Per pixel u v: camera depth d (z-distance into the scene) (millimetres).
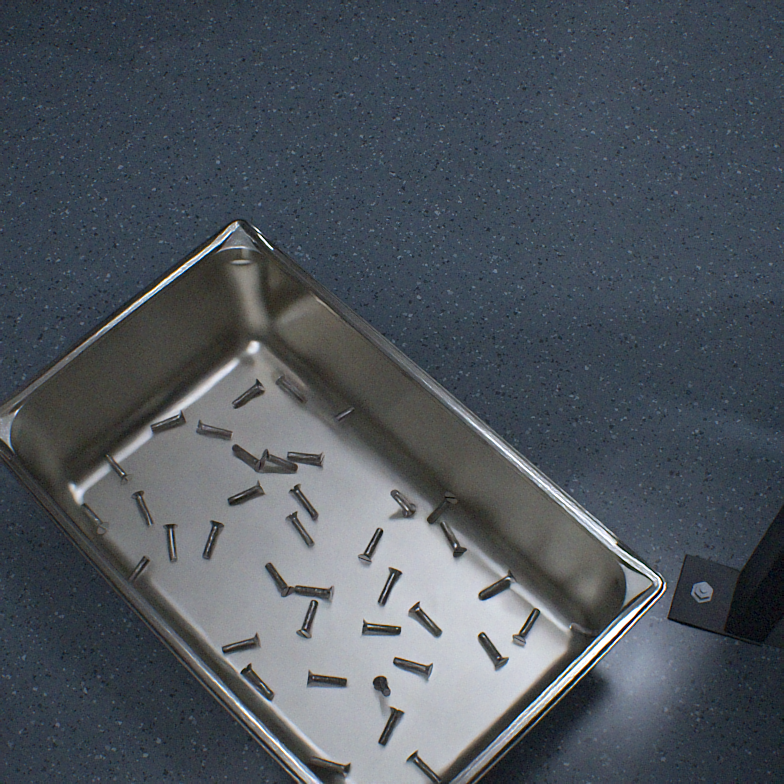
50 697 1095
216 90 1453
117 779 1057
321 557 1161
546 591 1130
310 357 1220
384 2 1524
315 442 1220
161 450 1218
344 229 1346
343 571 1154
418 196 1367
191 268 1144
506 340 1274
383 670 1106
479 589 1143
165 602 1139
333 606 1137
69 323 1294
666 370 1254
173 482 1201
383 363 1105
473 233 1341
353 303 1299
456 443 1093
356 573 1153
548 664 1106
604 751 1065
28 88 1467
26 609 1137
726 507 1179
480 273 1315
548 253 1327
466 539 1166
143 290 1129
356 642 1120
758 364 1256
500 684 1098
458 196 1366
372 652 1115
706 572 1141
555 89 1445
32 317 1299
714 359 1260
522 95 1441
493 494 1100
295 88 1451
